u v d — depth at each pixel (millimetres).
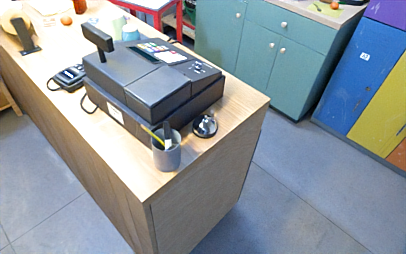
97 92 813
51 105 950
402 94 1610
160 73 759
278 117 2250
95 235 1487
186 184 825
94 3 1455
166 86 719
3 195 1616
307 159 1957
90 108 888
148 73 757
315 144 2065
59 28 1243
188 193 882
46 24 1258
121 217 1094
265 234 1552
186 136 830
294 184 1801
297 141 2075
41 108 1209
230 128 866
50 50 1112
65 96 921
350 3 1722
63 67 1036
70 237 1471
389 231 1613
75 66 974
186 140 818
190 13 2843
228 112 918
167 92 702
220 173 1024
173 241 1052
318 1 1742
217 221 1463
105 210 1417
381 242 1563
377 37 1555
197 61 896
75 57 1088
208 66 882
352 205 1719
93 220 1545
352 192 1787
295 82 1933
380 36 1543
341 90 1874
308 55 1757
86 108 887
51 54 1092
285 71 1948
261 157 1943
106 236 1487
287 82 1983
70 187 1680
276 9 1757
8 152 1833
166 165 707
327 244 1535
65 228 1503
